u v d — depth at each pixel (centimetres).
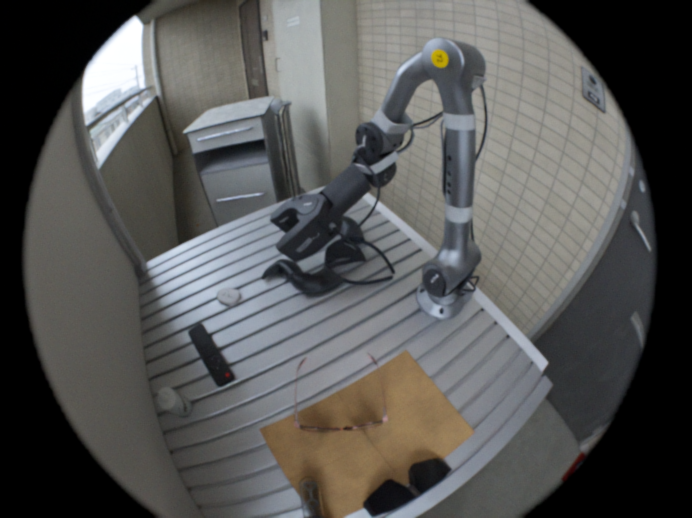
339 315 53.4
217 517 23.2
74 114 25.3
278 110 127.3
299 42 118.9
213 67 275.0
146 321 52.1
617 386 43.0
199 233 191.0
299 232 48.9
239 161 136.9
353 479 31.1
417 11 70.4
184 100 284.2
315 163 175.2
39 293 14.4
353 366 45.8
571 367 75.4
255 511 26.0
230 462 32.6
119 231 53.5
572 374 74.8
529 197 77.5
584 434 58.6
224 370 43.5
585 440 55.7
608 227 49.9
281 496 28.9
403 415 38.5
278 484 30.5
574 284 70.3
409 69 31.7
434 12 64.8
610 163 39.9
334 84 123.9
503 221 93.1
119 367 32.8
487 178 91.7
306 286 55.0
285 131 125.6
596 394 57.9
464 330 49.1
